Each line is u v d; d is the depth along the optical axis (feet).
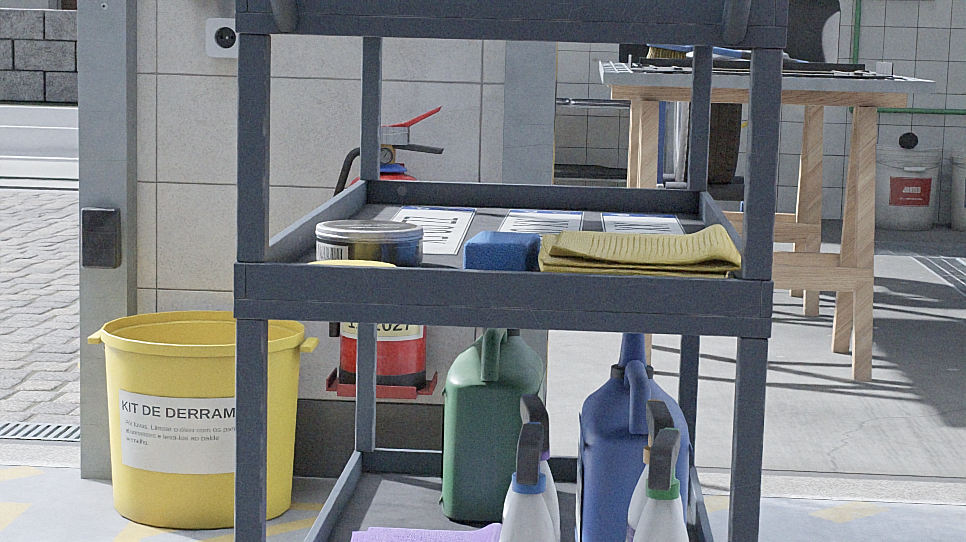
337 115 10.430
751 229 5.398
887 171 25.356
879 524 10.058
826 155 26.530
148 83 10.473
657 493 5.848
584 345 15.492
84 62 10.226
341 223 6.373
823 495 10.659
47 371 13.836
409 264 6.239
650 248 5.909
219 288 10.623
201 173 10.530
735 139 19.458
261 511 5.627
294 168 10.491
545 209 8.469
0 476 10.585
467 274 5.466
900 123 26.387
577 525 7.273
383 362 10.039
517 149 10.140
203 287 10.629
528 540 5.850
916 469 11.362
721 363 14.822
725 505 10.374
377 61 8.403
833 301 18.447
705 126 8.349
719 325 5.439
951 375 14.567
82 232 10.252
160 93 10.477
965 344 16.064
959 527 10.040
